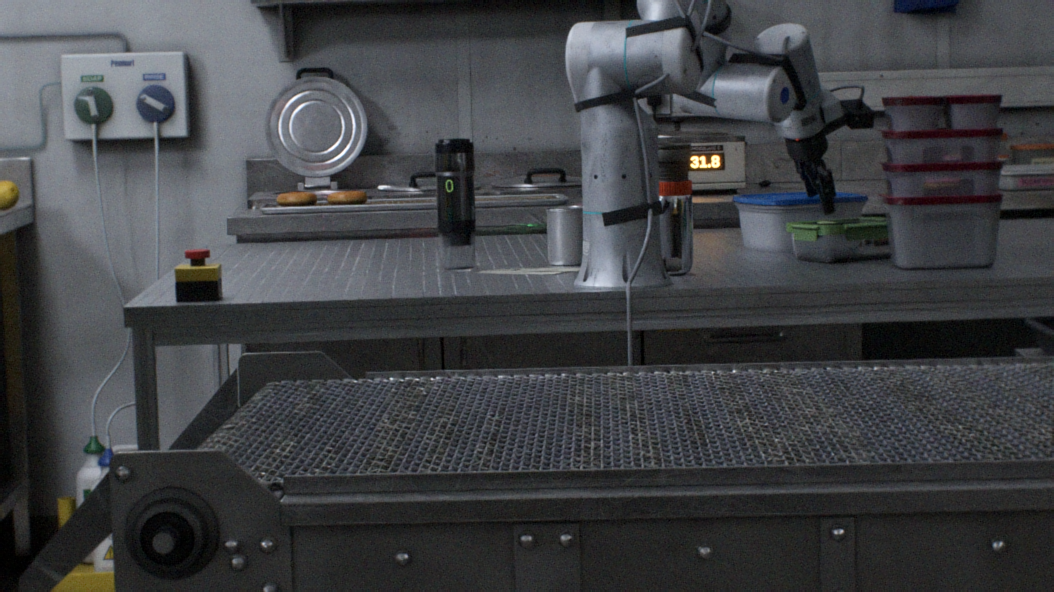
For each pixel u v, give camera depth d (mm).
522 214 4746
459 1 5358
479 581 1655
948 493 1610
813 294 3440
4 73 5360
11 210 5081
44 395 5444
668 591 1651
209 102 5400
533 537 1639
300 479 1652
